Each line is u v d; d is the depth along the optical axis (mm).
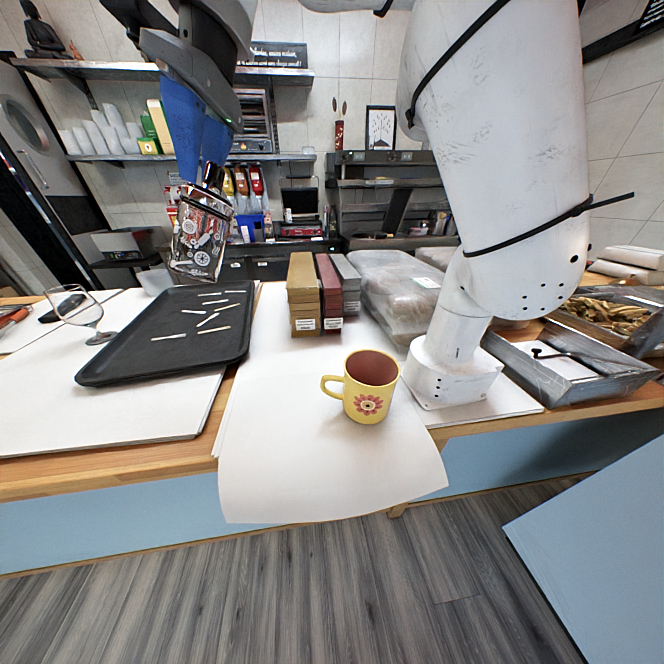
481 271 189
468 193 157
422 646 682
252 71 1605
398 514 929
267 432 339
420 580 798
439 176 2389
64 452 335
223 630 714
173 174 2103
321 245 2052
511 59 116
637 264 874
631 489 487
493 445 651
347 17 1695
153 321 637
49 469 314
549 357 484
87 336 593
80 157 1749
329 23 1700
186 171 250
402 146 2213
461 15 114
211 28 200
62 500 500
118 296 838
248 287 859
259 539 902
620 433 738
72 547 681
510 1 107
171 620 733
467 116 133
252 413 369
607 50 1618
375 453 316
